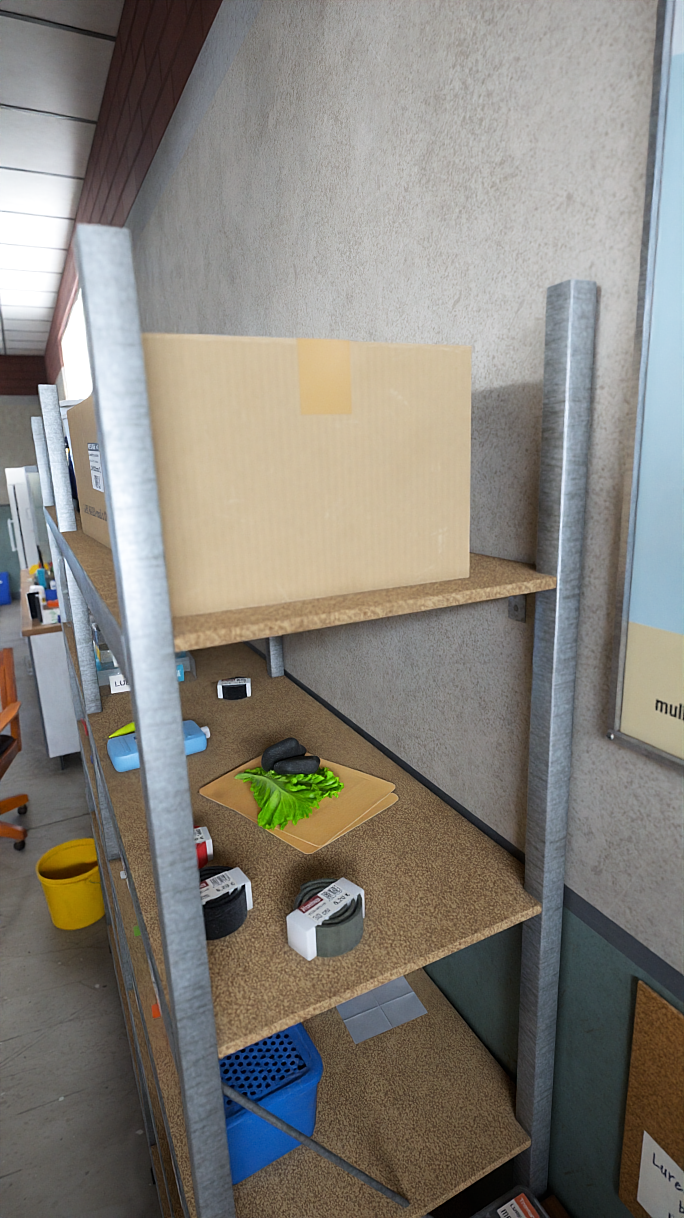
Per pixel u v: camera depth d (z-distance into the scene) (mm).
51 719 3745
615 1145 722
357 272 955
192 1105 556
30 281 4935
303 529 556
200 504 515
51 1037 2051
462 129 710
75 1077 1914
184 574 521
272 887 764
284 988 619
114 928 1684
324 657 1282
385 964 643
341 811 910
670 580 547
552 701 658
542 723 675
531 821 714
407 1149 798
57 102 2506
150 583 448
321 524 563
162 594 454
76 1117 1797
